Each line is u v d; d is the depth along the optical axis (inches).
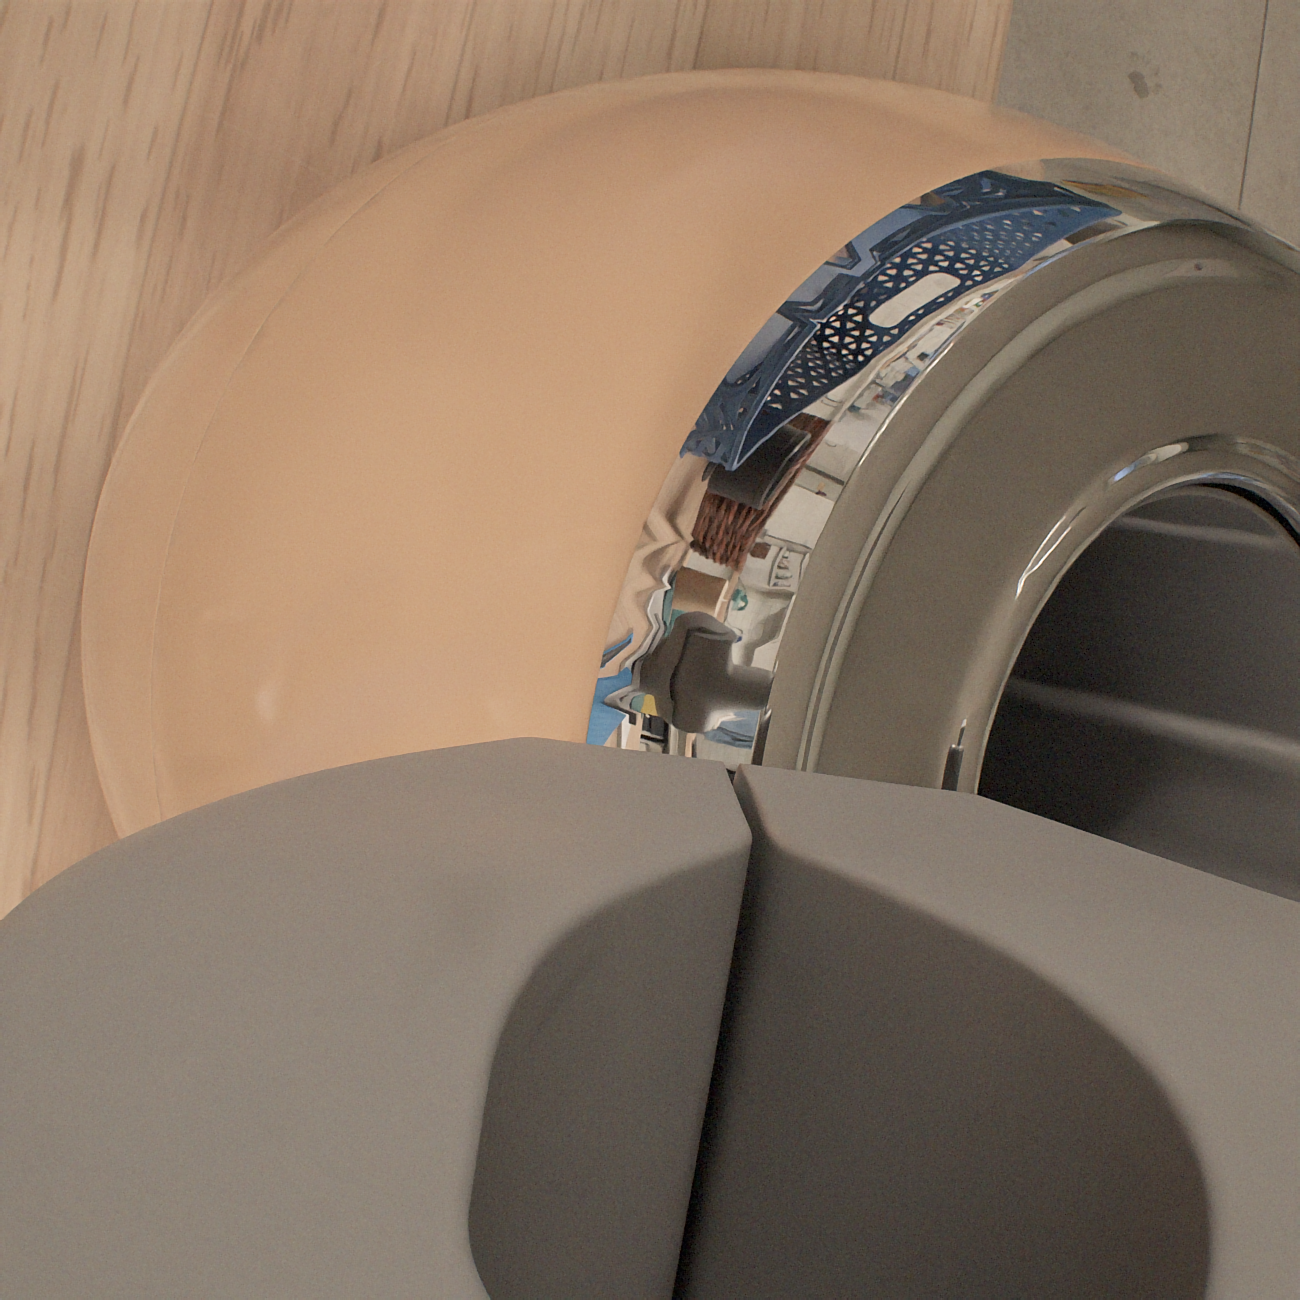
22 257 10.03
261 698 6.96
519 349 6.54
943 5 13.41
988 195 6.41
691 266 6.41
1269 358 6.81
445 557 6.38
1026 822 3.97
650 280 6.44
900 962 3.03
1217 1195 2.01
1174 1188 2.18
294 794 3.14
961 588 6.08
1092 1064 2.51
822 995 3.24
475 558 6.31
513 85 11.58
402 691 6.43
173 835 2.71
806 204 6.48
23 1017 2.02
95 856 2.58
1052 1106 2.61
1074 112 62.86
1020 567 6.20
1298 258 6.80
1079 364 6.24
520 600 6.17
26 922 2.28
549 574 6.13
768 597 5.73
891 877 3.14
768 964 3.41
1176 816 8.22
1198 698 8.17
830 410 5.87
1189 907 3.20
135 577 7.98
